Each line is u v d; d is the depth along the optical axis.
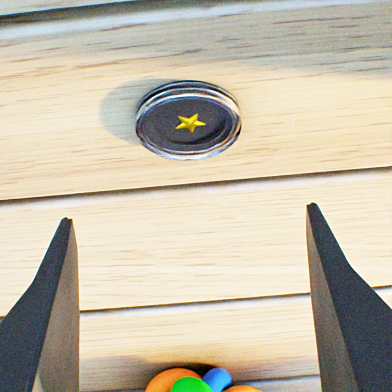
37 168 0.331
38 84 0.294
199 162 0.332
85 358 0.464
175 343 0.453
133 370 0.478
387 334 0.205
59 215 0.358
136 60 0.287
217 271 0.397
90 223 0.363
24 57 0.284
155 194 0.350
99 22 0.274
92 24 0.274
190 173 0.337
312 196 0.353
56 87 0.296
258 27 0.277
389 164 0.337
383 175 0.345
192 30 0.277
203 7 0.272
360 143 0.326
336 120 0.315
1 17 0.278
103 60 0.286
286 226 0.370
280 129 0.318
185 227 0.368
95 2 0.267
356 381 0.195
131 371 0.479
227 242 0.378
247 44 0.283
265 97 0.304
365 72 0.295
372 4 0.270
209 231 0.371
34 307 0.221
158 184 0.342
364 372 0.196
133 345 0.453
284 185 0.347
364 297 0.216
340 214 0.364
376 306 0.213
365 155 0.332
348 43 0.284
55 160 0.328
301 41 0.282
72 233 0.250
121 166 0.332
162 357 0.466
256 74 0.294
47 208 0.354
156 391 0.465
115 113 0.308
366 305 0.213
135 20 0.273
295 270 0.399
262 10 0.272
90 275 0.396
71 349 0.241
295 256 0.389
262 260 0.391
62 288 0.233
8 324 0.216
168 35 0.279
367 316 0.210
